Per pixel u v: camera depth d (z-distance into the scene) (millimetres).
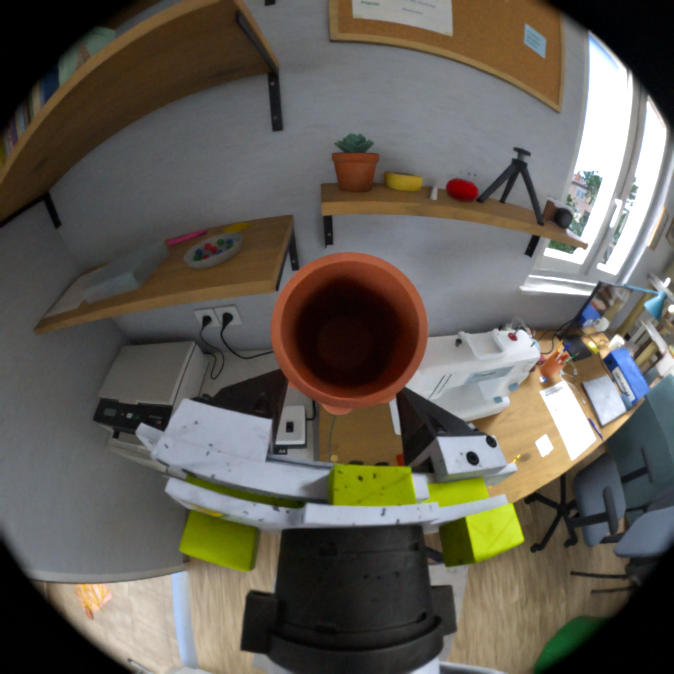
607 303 504
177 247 397
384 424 588
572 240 314
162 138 270
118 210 355
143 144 262
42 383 271
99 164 242
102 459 453
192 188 381
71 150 130
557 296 713
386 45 181
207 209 428
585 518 356
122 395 500
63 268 357
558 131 242
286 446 536
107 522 344
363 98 282
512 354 406
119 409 485
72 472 298
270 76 227
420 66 214
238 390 103
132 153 266
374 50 194
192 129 278
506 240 531
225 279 278
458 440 93
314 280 138
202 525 57
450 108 281
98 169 250
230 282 272
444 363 400
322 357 327
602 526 290
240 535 59
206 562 677
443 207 296
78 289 342
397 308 157
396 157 382
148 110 195
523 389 623
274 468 68
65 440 315
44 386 278
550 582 369
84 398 444
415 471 93
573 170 347
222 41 87
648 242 370
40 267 258
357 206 296
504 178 309
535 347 417
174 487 50
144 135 246
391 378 129
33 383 235
